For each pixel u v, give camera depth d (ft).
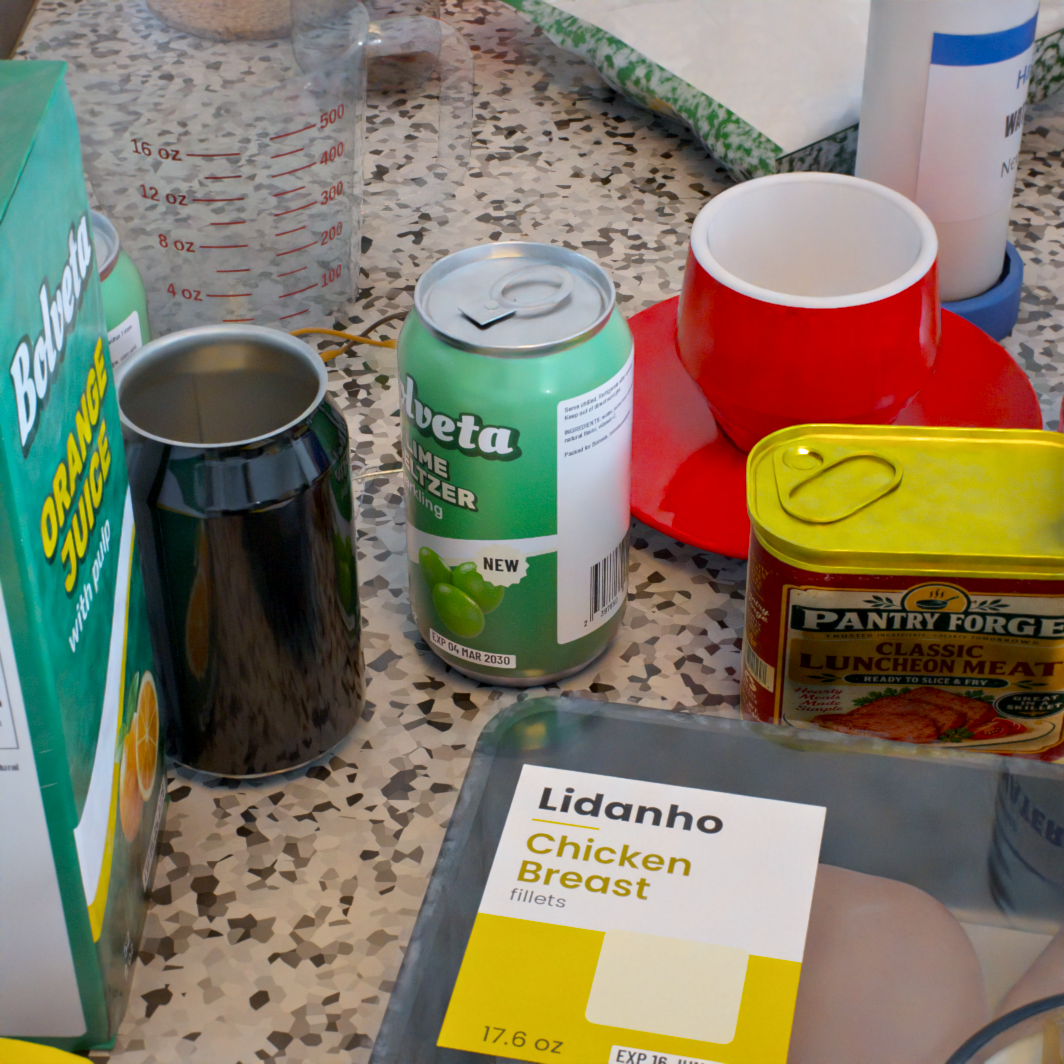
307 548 1.990
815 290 2.512
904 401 2.367
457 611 2.179
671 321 2.646
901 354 2.326
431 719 2.214
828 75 2.949
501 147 3.109
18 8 3.663
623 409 2.091
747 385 2.338
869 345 2.299
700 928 1.793
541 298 2.077
